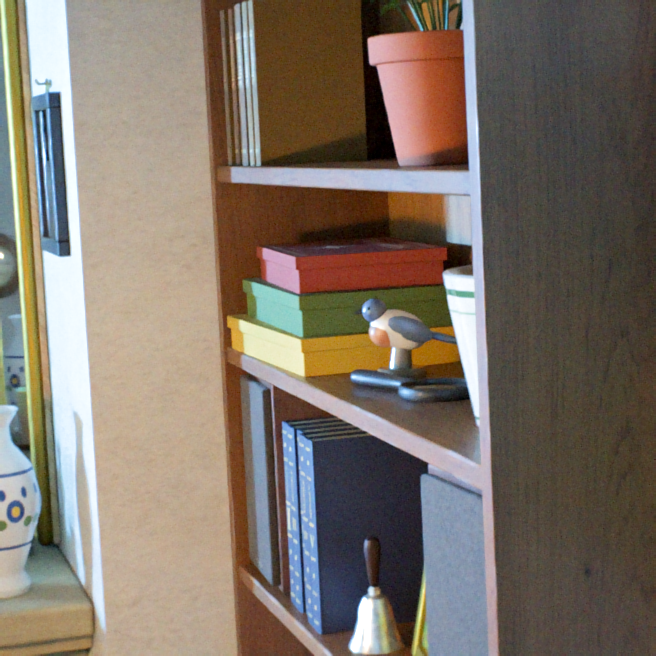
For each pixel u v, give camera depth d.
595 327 1.387
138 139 2.267
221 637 2.361
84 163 2.249
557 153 1.364
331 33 2.132
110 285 2.273
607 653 1.416
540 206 1.364
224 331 2.298
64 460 2.609
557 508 1.391
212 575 2.349
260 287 2.156
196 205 2.298
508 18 1.342
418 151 1.633
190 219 2.297
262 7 2.103
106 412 2.286
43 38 2.464
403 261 2.015
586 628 1.408
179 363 2.310
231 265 2.293
